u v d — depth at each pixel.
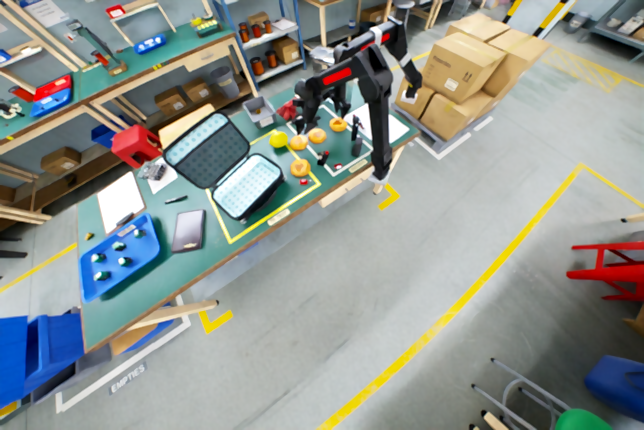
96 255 0.636
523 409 0.920
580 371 0.966
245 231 0.686
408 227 1.417
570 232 1.316
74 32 1.260
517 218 1.391
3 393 0.699
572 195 1.444
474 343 1.075
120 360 1.121
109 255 0.670
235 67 2.148
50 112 1.143
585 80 2.090
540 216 1.385
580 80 2.092
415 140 1.768
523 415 0.909
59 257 1.456
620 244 1.017
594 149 1.634
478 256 1.293
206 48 1.419
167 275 0.630
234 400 1.019
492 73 1.286
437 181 1.569
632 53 2.326
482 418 0.920
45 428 0.969
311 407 0.993
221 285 1.133
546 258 1.251
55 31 1.203
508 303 1.152
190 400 1.023
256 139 0.876
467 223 1.401
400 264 1.309
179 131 0.741
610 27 2.272
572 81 2.088
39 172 1.730
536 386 0.768
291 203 0.724
